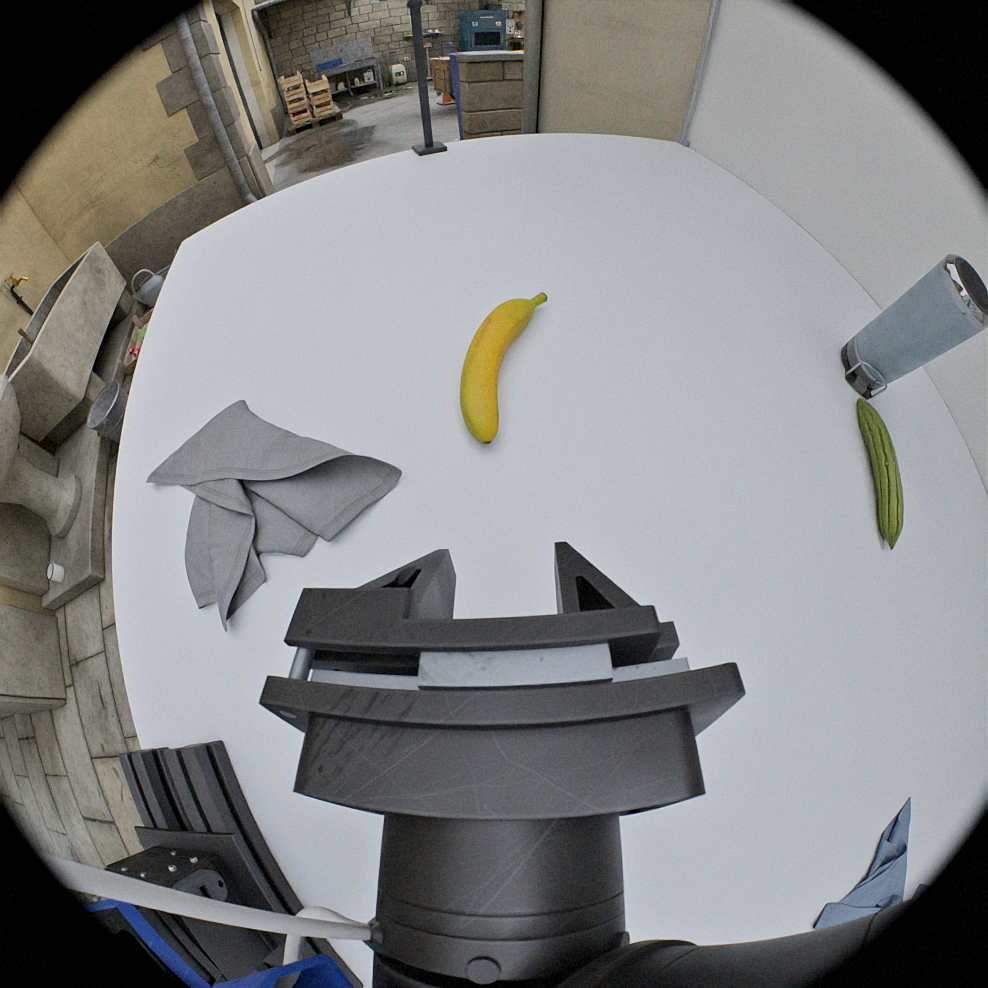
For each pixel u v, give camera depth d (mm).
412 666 83
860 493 284
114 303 1376
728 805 194
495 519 278
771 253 435
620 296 365
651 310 359
